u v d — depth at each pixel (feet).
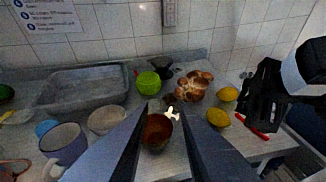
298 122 4.380
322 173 1.254
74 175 0.215
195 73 2.238
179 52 3.003
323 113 0.851
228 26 2.942
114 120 1.810
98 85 2.461
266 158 1.569
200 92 1.983
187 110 0.362
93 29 2.446
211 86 2.361
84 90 2.363
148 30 2.633
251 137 1.632
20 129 1.818
